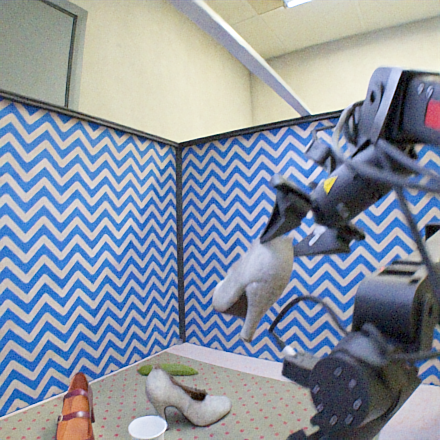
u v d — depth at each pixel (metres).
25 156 0.753
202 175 1.219
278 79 0.733
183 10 0.469
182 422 0.679
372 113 0.272
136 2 1.495
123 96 1.425
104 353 0.929
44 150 0.800
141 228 1.100
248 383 0.875
